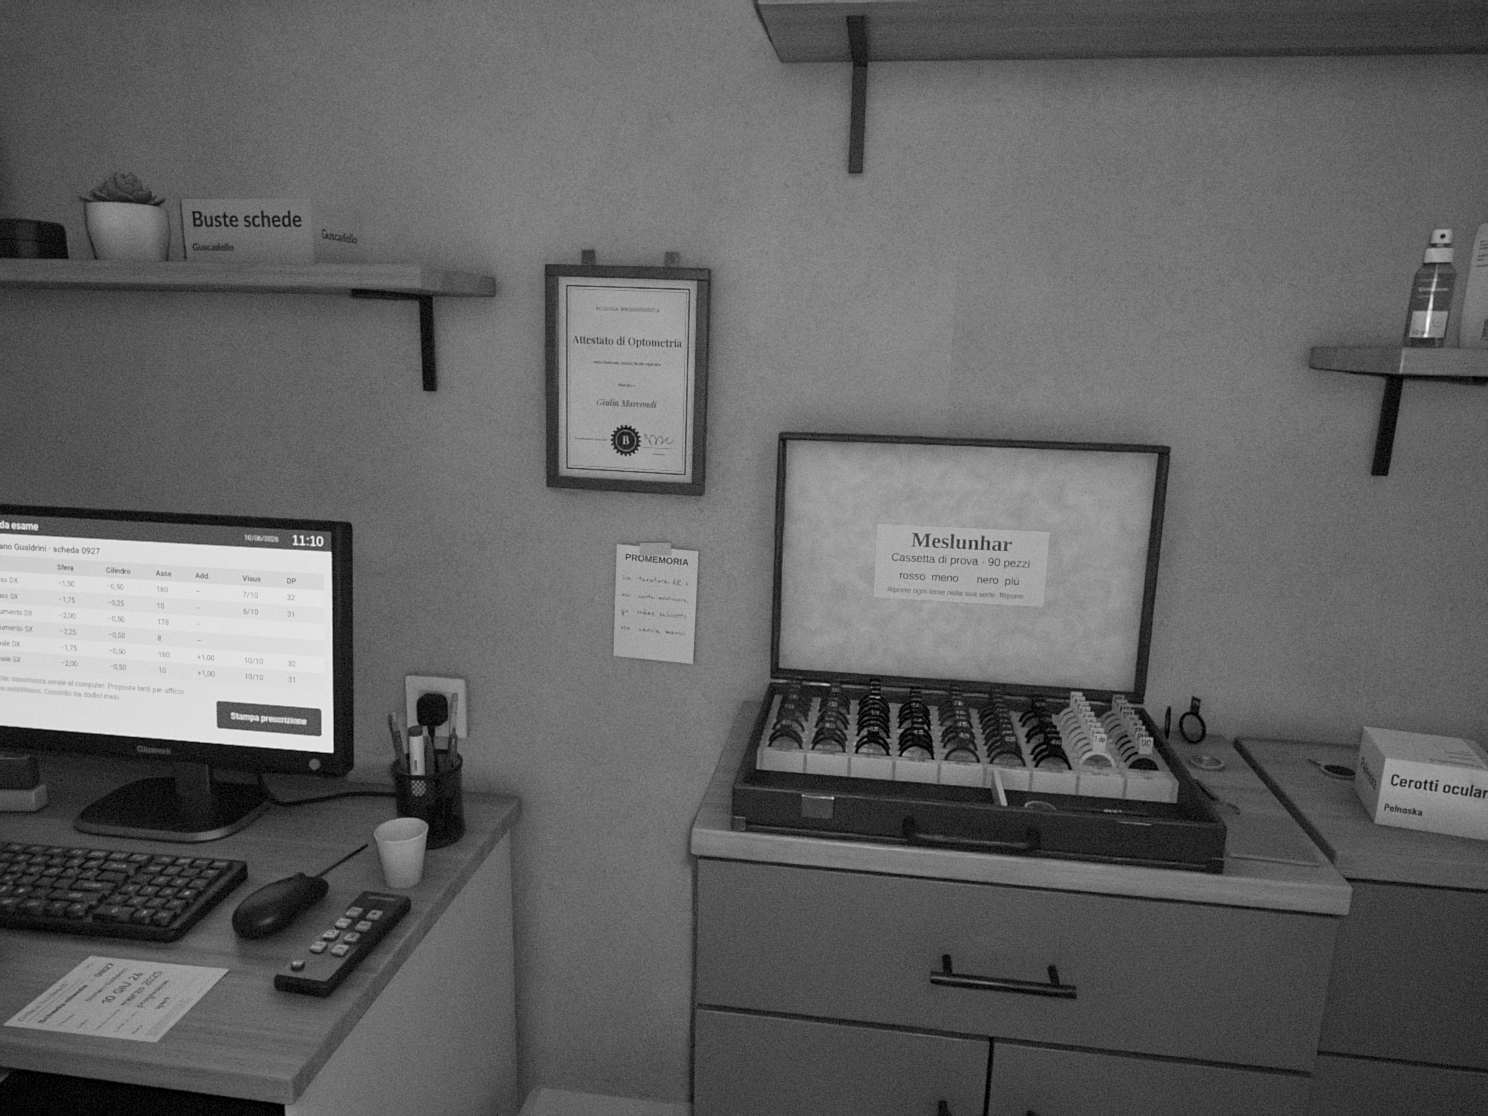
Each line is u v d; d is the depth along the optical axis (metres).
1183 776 0.996
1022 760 1.038
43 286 1.237
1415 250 1.088
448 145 1.210
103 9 1.234
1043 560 1.188
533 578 1.311
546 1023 1.452
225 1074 0.857
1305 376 1.130
